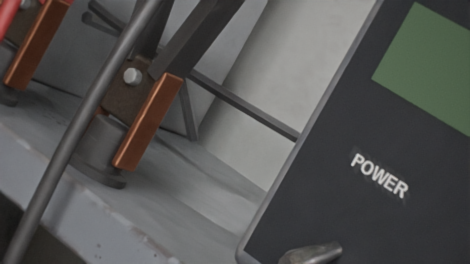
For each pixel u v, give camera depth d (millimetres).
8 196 480
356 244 406
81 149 488
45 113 556
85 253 456
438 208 394
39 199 444
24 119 519
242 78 764
